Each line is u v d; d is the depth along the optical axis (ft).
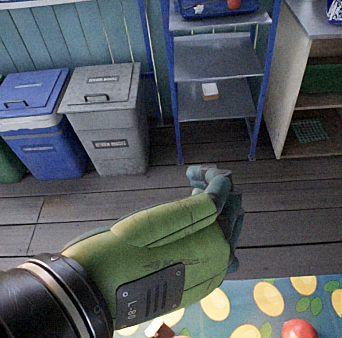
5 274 0.381
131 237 0.481
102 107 4.698
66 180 6.278
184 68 5.032
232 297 2.189
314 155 5.879
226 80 6.176
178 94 5.992
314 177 5.815
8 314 0.331
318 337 1.800
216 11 4.403
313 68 5.617
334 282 2.190
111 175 6.175
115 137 5.265
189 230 0.532
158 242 0.501
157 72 6.398
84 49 5.975
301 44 4.284
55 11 5.378
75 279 0.406
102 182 6.163
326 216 5.235
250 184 5.823
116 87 4.990
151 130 7.117
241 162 6.222
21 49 5.936
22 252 5.240
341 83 5.270
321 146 5.979
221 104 5.669
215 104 5.684
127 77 5.166
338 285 2.173
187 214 0.528
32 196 6.102
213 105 5.669
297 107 4.947
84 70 5.434
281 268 4.700
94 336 0.391
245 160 6.282
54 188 6.160
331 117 6.519
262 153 6.336
